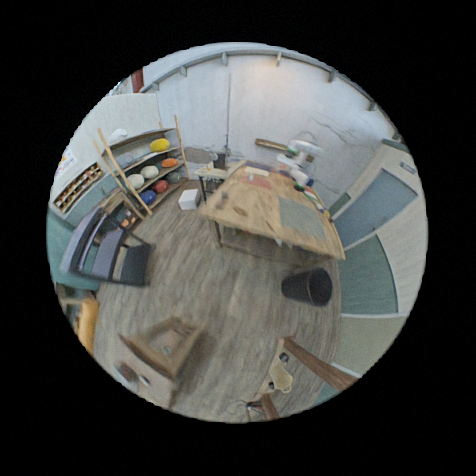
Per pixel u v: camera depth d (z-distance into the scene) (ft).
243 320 2.654
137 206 4.914
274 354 1.676
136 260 2.792
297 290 2.351
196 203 5.636
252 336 2.267
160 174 4.946
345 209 4.280
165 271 3.360
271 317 2.725
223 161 3.519
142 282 2.396
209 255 4.077
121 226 1.833
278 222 2.170
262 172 4.147
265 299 3.166
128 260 2.677
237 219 2.098
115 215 3.284
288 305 2.992
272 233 1.961
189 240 4.395
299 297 2.229
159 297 2.664
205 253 4.109
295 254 3.593
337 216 5.096
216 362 1.482
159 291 2.808
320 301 1.884
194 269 3.635
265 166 4.989
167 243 4.145
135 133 2.045
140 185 3.714
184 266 3.641
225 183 3.046
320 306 1.567
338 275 3.680
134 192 3.309
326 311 2.578
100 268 1.026
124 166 2.233
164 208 5.583
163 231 4.518
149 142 3.437
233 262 4.000
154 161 4.823
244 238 3.851
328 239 2.038
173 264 3.609
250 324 2.565
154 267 3.345
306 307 2.862
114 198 2.332
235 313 2.803
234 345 2.018
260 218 2.183
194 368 1.139
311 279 2.825
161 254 3.769
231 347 1.959
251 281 3.582
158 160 5.129
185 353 0.939
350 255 3.268
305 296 1.955
